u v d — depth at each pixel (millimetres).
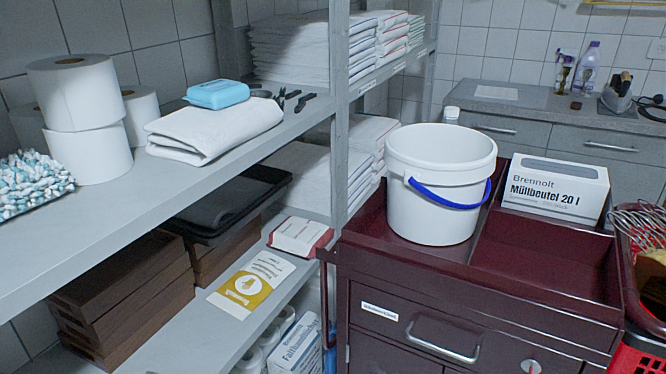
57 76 620
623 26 1940
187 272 1047
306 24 1178
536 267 779
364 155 1515
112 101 685
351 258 774
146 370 908
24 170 629
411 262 720
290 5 1520
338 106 1126
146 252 1015
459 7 2235
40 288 513
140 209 639
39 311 939
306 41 1175
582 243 767
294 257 1243
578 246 773
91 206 649
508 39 2190
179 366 916
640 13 1891
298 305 1763
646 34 1913
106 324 862
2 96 785
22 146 767
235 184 1247
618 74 1899
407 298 751
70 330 925
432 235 825
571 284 737
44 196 643
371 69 1345
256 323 1020
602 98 1933
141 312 941
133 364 922
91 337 868
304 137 1689
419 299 738
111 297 862
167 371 905
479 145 870
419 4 2325
